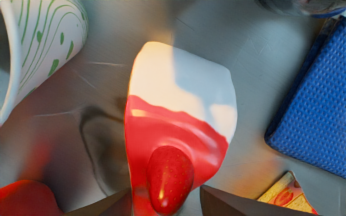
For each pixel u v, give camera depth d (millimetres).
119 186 224
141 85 146
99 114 203
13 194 185
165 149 129
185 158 127
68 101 202
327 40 163
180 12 177
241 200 108
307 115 183
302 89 176
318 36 173
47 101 202
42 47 103
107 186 225
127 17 180
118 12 179
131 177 144
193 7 176
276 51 182
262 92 192
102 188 226
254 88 191
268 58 184
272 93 192
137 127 133
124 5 177
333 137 188
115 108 202
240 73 188
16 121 210
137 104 137
